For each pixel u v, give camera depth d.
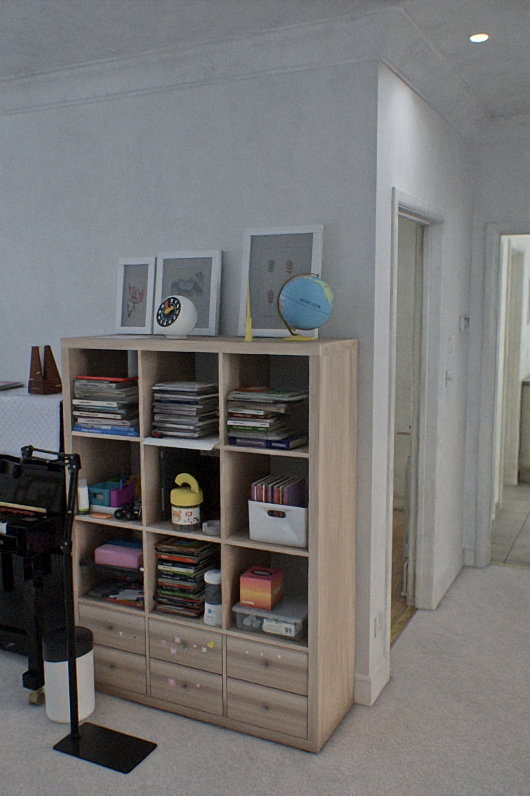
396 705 3.008
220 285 3.066
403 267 5.550
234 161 2.993
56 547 3.190
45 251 3.481
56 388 3.277
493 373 4.423
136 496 3.154
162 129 3.123
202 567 2.956
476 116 3.920
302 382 2.979
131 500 3.124
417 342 3.784
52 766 2.625
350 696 2.979
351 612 2.933
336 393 2.650
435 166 3.500
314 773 2.580
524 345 6.548
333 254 2.856
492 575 4.411
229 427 2.705
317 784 2.522
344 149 2.787
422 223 3.591
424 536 3.892
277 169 2.916
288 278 2.901
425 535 3.889
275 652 2.711
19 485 3.164
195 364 3.191
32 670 3.012
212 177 3.046
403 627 3.720
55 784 2.528
